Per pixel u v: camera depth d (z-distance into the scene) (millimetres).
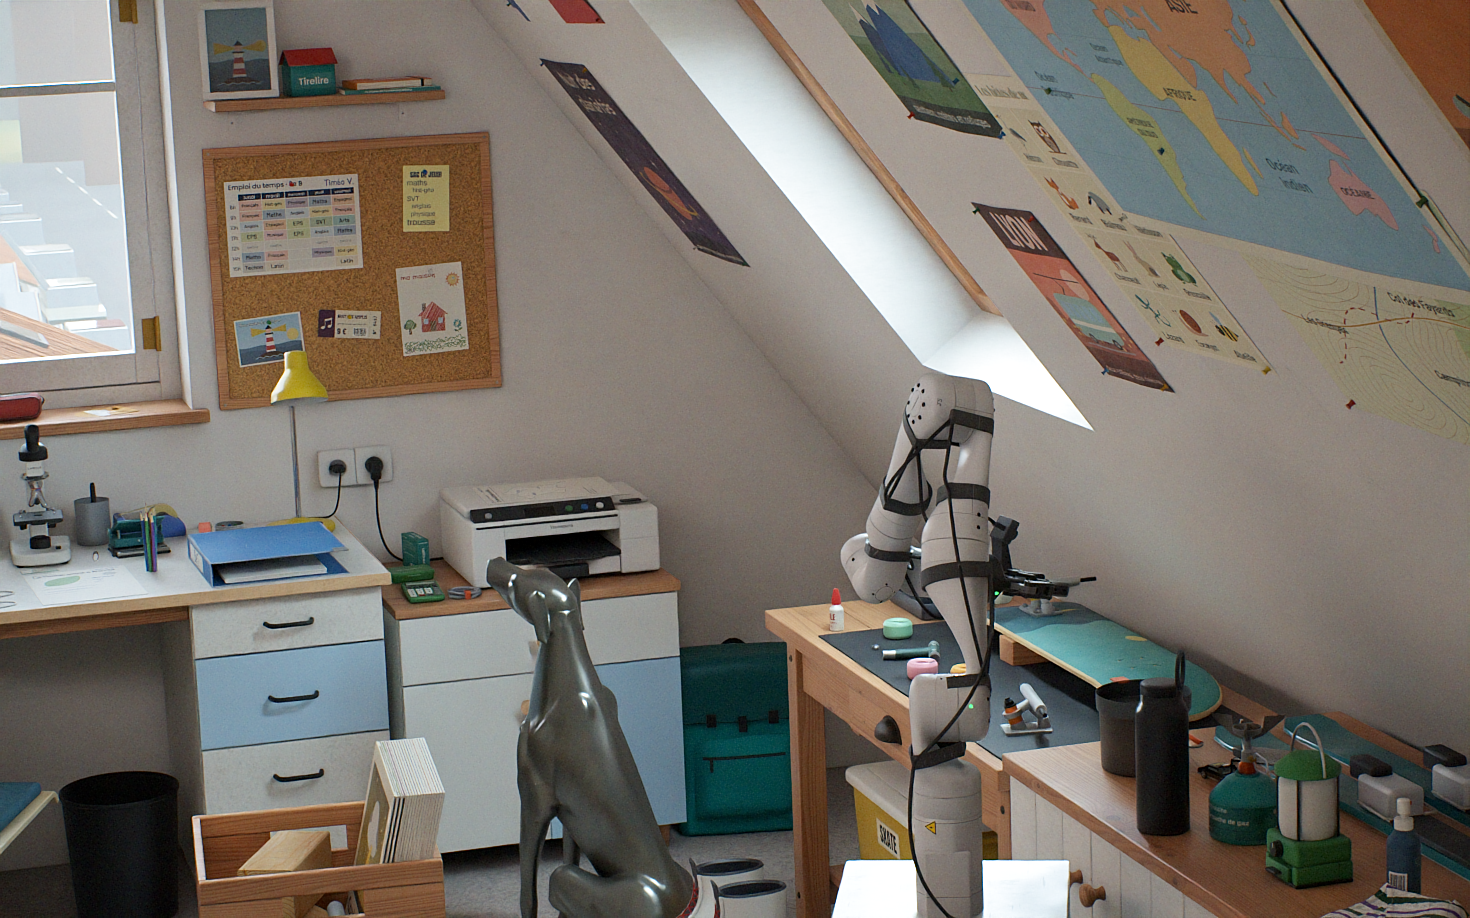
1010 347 5616
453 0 6924
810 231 5768
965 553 4218
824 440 7363
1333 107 3143
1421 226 3195
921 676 4201
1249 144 3421
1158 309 4239
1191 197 3741
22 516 6609
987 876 4393
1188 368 4344
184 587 6341
